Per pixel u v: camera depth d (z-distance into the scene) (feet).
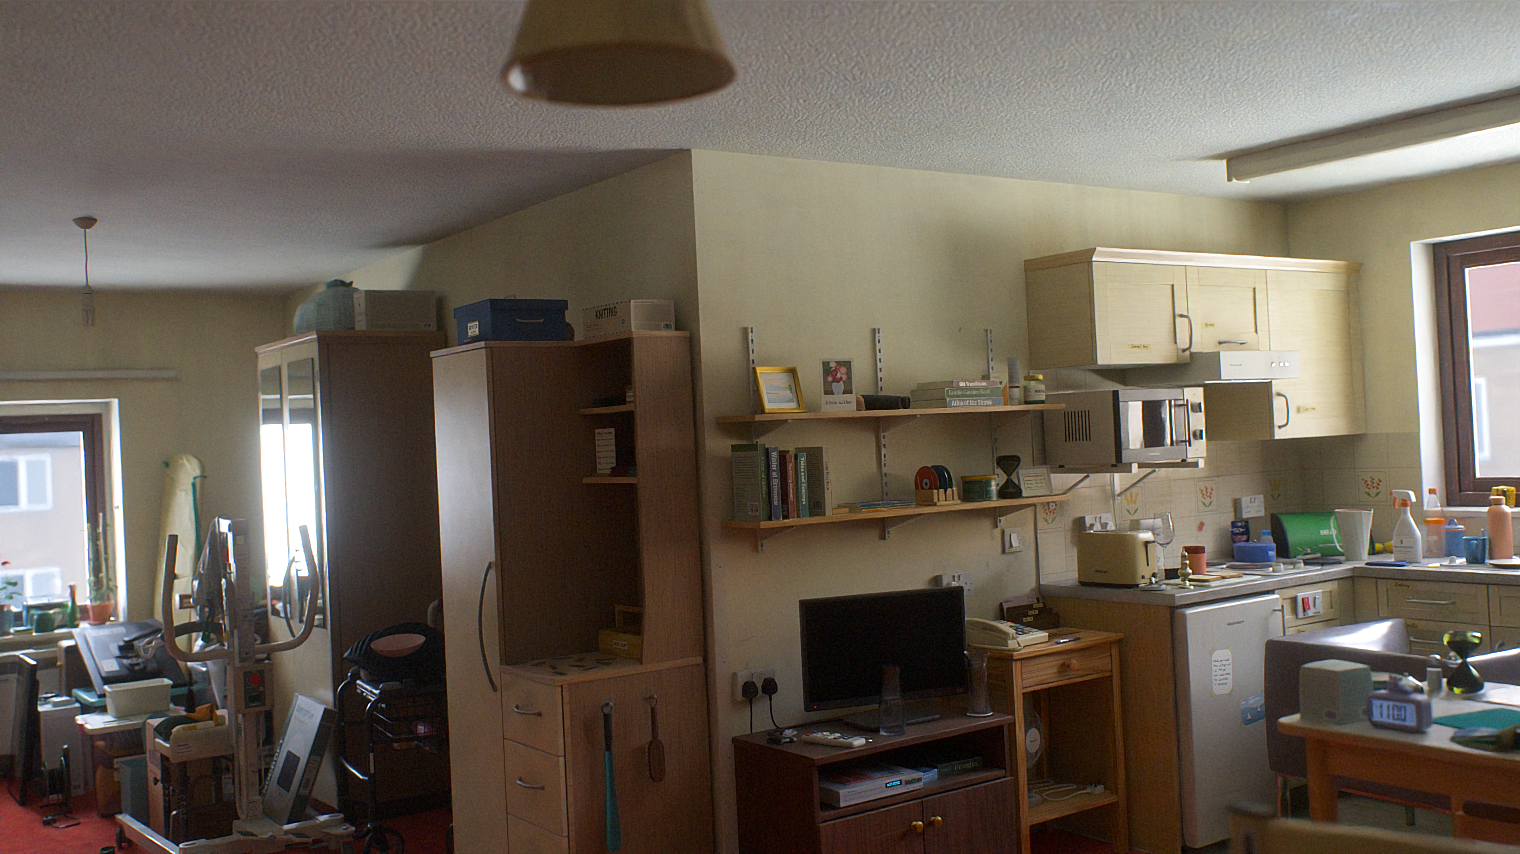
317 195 15.891
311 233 18.541
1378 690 10.991
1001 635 15.041
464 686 15.076
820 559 15.072
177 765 16.900
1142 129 14.439
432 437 19.277
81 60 10.224
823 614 14.351
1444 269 18.813
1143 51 11.384
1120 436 15.985
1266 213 19.833
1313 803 10.823
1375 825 16.295
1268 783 16.062
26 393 22.968
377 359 18.873
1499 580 15.819
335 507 18.489
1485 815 11.475
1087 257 16.196
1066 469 16.812
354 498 18.622
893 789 13.779
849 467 15.347
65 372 23.145
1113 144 15.149
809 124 13.469
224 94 11.355
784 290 14.931
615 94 7.177
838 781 13.742
